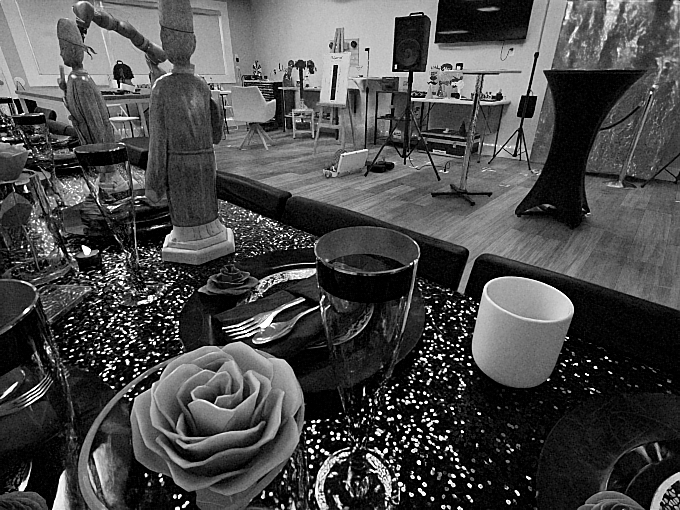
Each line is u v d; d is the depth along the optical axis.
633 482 0.296
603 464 0.299
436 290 0.563
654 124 3.586
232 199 1.002
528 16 4.234
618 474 0.296
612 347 0.473
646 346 0.448
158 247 0.698
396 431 0.342
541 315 0.400
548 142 4.276
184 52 0.551
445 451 0.324
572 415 0.335
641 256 2.308
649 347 0.447
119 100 3.229
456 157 4.992
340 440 0.333
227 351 0.176
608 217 2.931
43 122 0.794
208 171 0.621
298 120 7.480
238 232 0.766
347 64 4.407
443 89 5.267
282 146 5.682
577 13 3.707
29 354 0.145
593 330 0.479
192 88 0.567
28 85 5.222
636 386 0.392
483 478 0.303
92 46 5.656
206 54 6.979
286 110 7.301
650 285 1.992
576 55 3.835
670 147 3.859
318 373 0.385
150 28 6.172
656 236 2.592
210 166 0.622
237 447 0.143
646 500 0.283
